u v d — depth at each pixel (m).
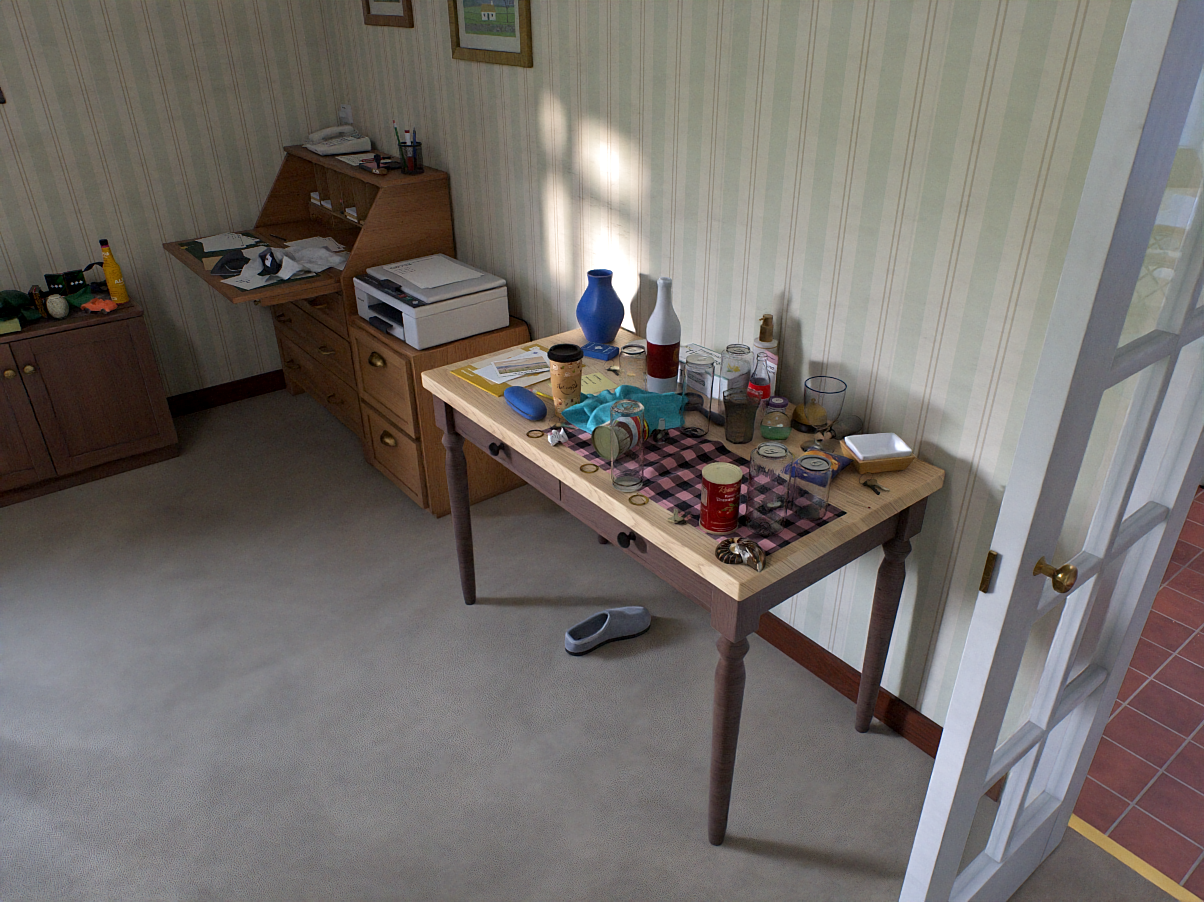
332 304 3.097
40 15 2.918
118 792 1.989
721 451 1.851
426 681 2.300
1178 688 2.267
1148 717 2.178
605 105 2.294
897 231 1.719
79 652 2.405
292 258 3.109
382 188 2.917
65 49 2.995
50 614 2.550
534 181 2.662
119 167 3.229
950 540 1.848
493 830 1.896
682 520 1.610
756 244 2.024
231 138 3.429
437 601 2.597
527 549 2.832
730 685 1.614
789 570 1.531
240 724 2.170
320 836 1.885
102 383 3.080
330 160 3.236
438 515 2.991
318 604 2.586
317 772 2.037
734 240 2.076
